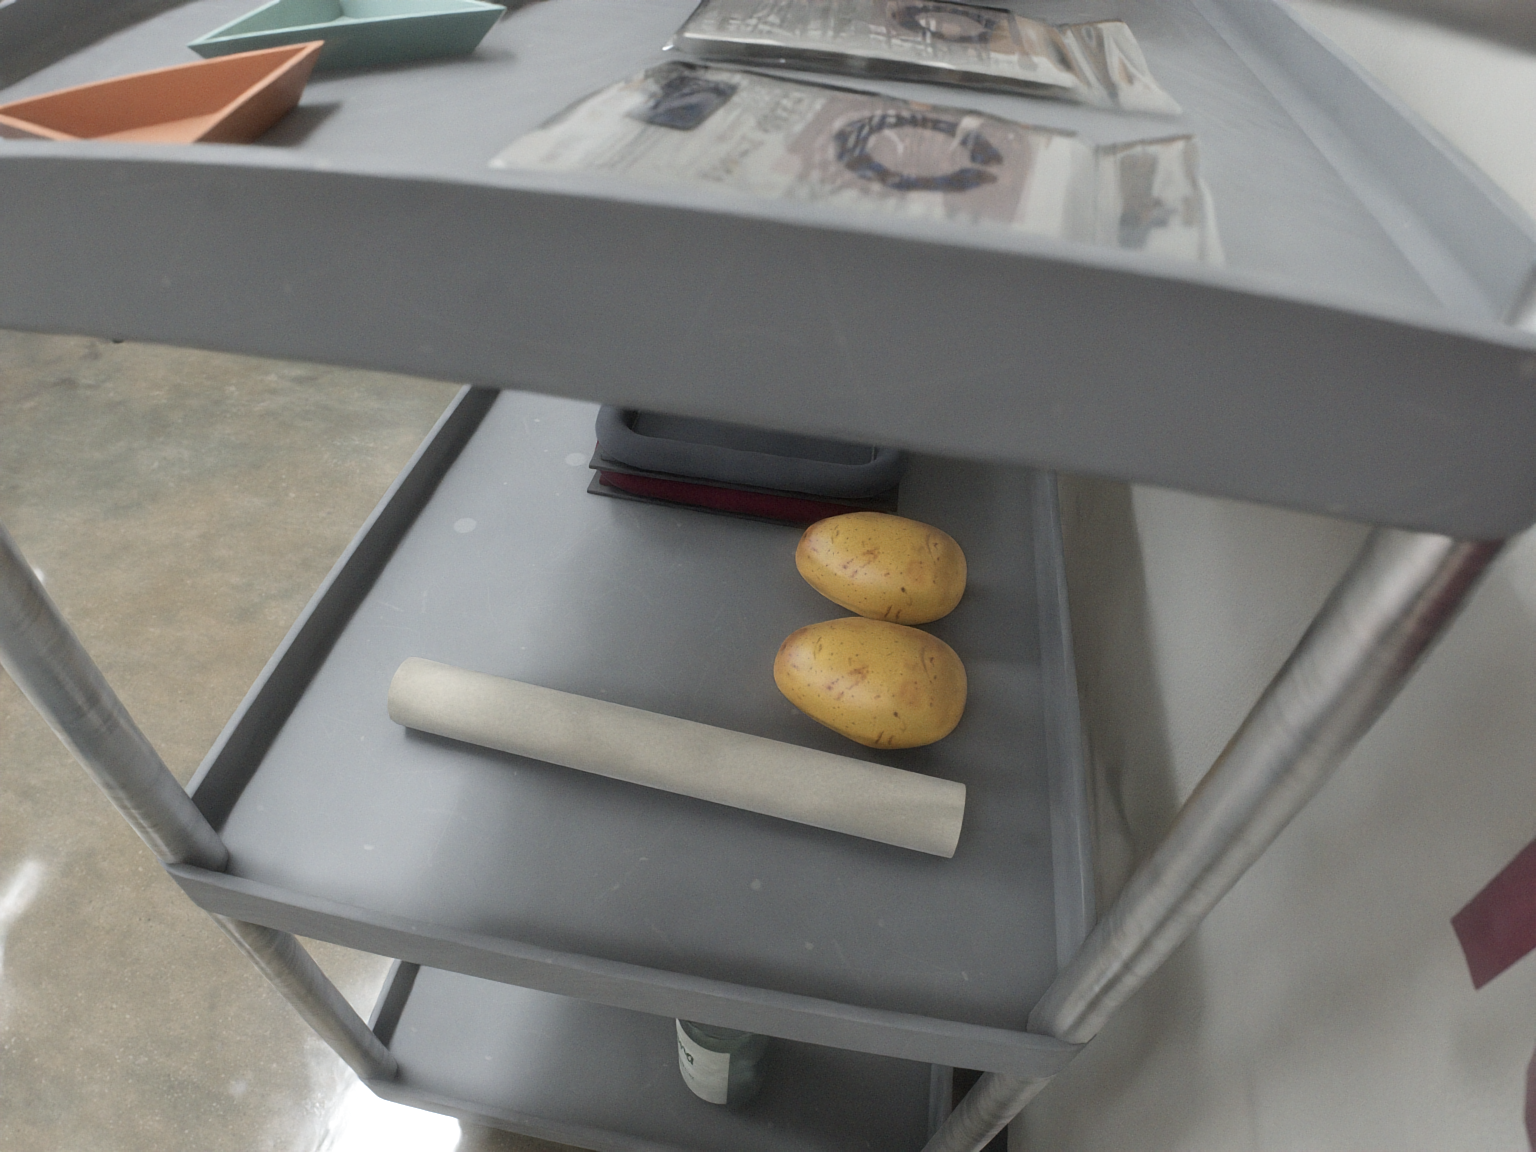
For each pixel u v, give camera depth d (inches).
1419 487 5.83
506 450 24.21
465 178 5.38
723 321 5.80
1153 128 9.74
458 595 20.44
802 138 7.87
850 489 21.63
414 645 19.33
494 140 8.03
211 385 55.64
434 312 6.06
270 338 6.40
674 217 5.36
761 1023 14.47
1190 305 5.25
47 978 29.80
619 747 16.57
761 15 10.84
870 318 5.63
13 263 6.20
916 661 17.31
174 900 32.57
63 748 36.58
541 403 25.81
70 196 5.75
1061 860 16.81
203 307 6.28
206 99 8.07
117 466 49.64
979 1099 17.05
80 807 34.76
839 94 8.73
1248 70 12.26
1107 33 11.95
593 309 5.87
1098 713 24.98
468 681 17.16
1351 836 11.89
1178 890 10.23
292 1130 27.58
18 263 6.20
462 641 19.51
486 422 25.01
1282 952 13.08
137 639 41.10
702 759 16.45
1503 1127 7.86
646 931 15.37
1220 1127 13.70
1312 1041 11.73
